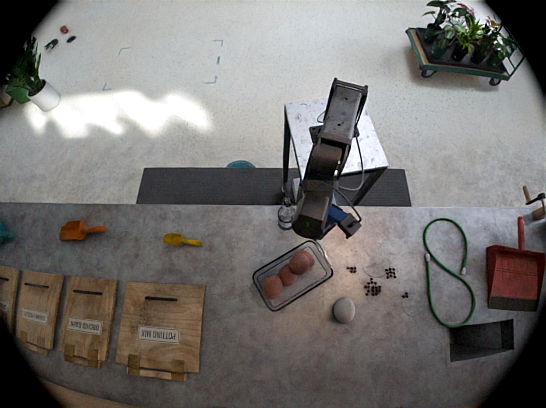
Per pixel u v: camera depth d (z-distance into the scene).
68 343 0.742
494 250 0.789
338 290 0.806
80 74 2.519
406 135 2.075
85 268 0.854
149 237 0.890
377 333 0.754
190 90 2.331
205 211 0.920
